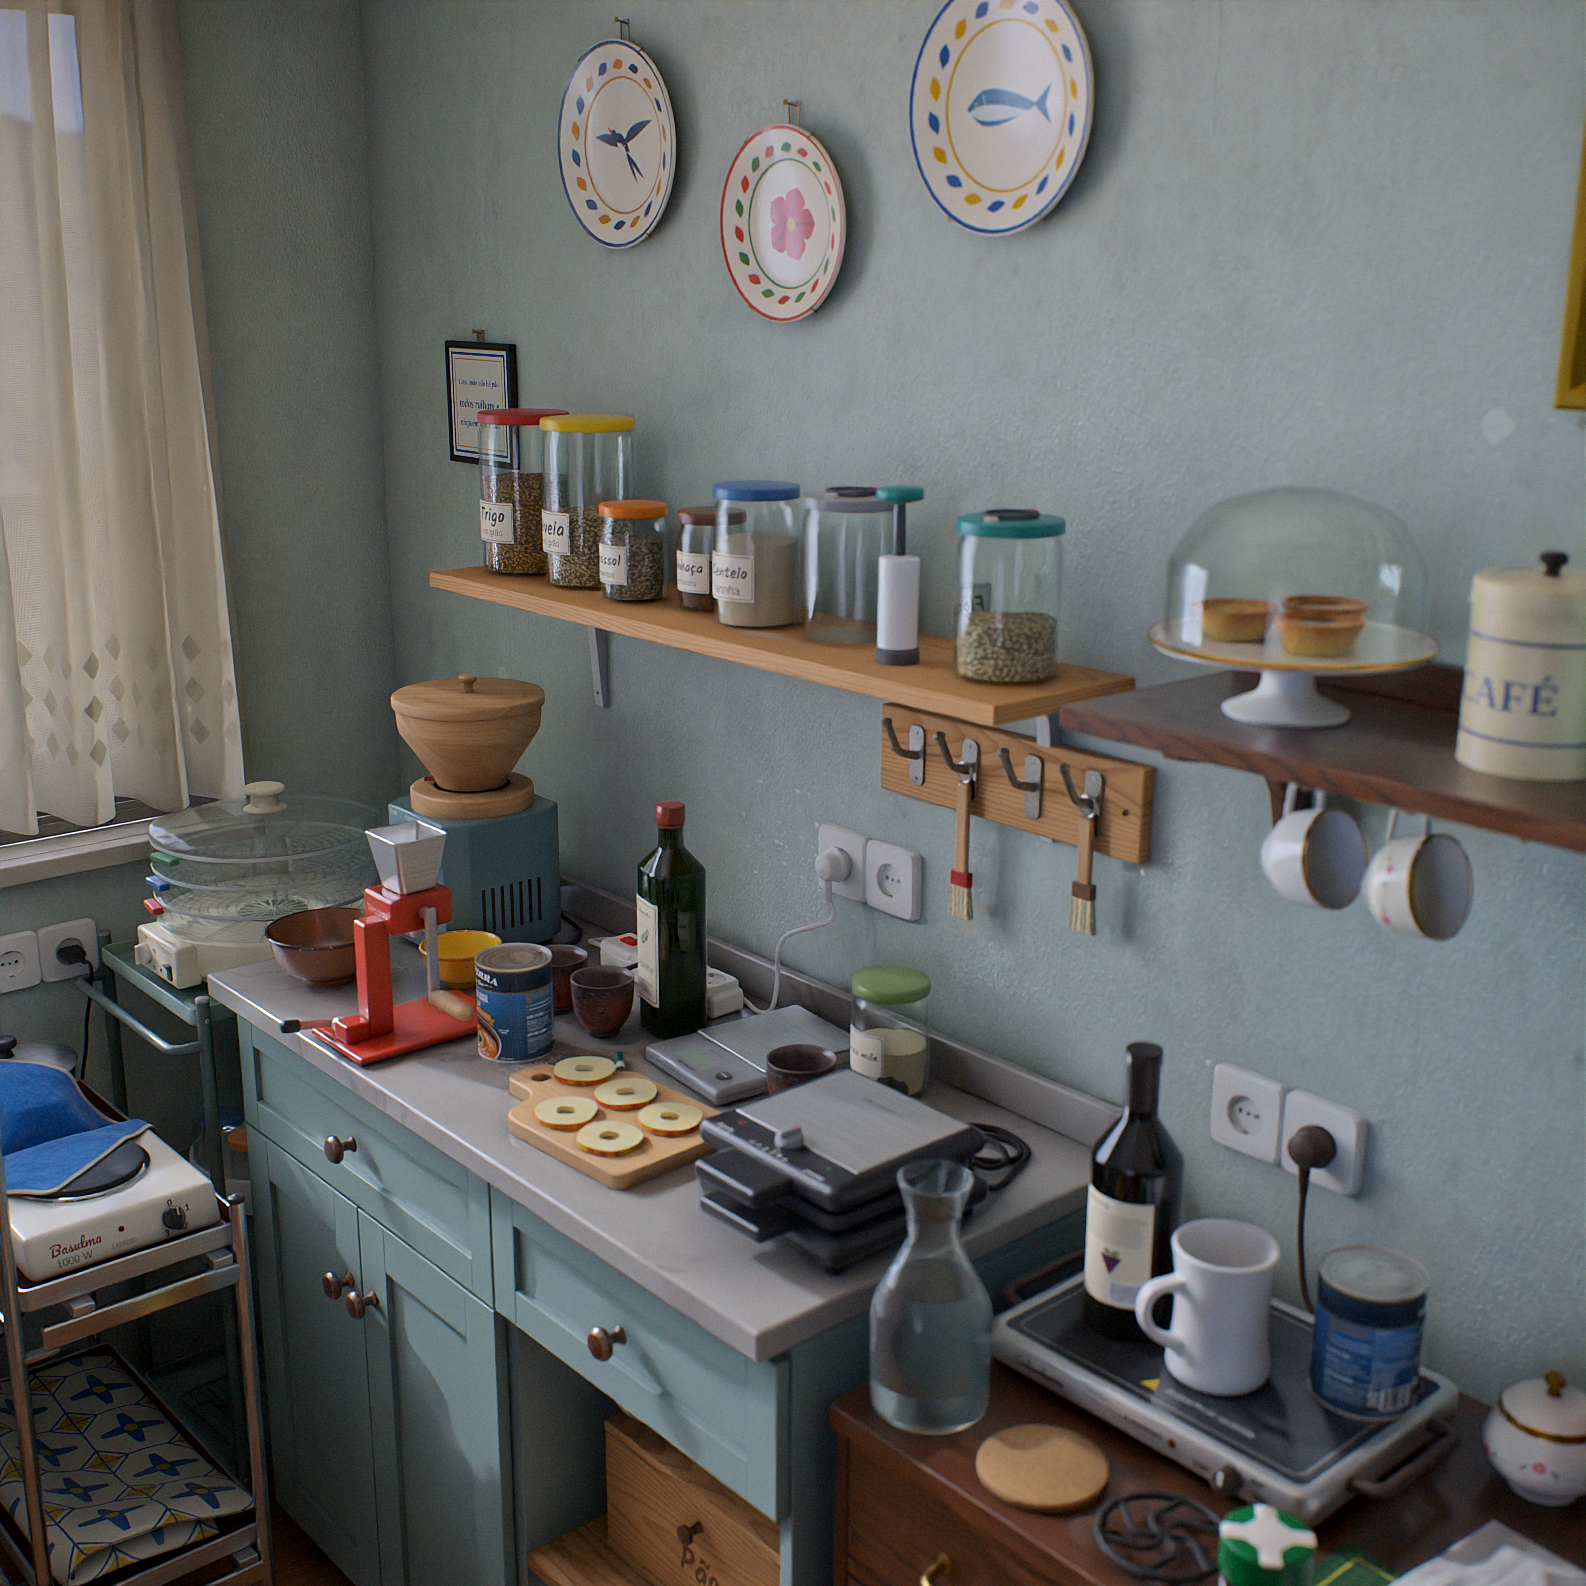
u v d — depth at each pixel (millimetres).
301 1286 2425
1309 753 1411
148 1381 2813
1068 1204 1840
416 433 2775
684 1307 1665
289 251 2696
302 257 2711
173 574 2603
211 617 2590
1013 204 1817
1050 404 1842
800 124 2042
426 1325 2162
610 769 2539
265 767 2839
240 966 2411
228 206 2624
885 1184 1677
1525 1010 1565
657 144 2222
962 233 1890
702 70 2149
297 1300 2444
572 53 2329
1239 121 1625
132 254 2550
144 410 2487
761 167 2079
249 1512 2415
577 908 2596
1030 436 1868
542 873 2455
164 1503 2340
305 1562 2623
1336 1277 1543
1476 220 1478
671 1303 1680
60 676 2521
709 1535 1936
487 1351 2039
